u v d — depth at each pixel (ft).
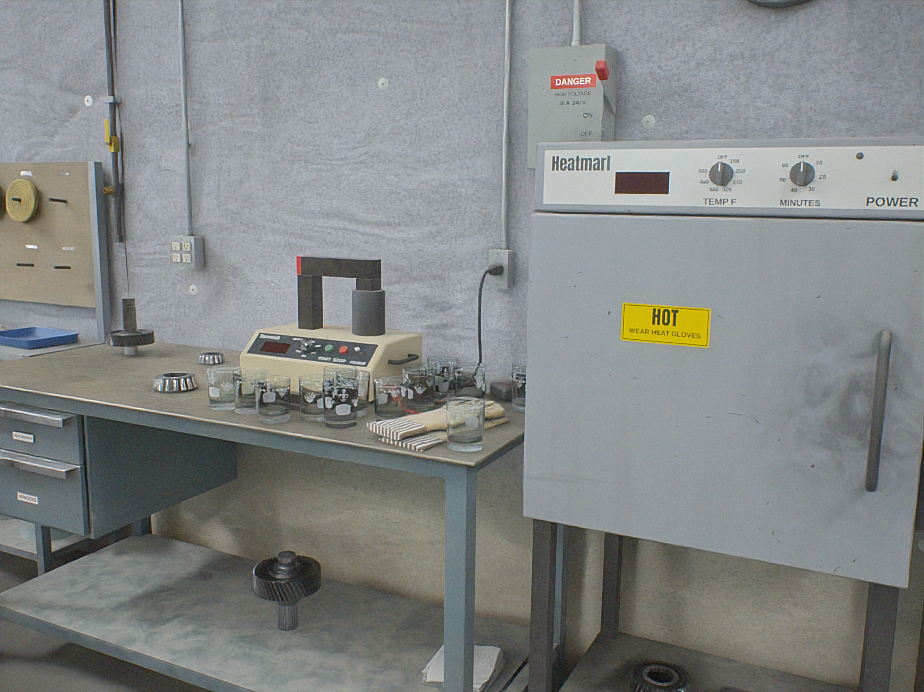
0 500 7.969
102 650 7.726
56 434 7.481
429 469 5.815
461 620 5.837
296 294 9.045
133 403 6.934
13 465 7.631
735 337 4.916
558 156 5.296
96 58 9.779
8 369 8.185
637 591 7.800
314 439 6.053
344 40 8.366
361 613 8.264
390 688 7.011
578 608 8.086
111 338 8.817
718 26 6.783
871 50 6.343
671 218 4.983
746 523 5.041
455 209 8.035
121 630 7.878
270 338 7.521
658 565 7.670
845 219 4.722
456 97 7.888
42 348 9.668
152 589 8.702
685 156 4.957
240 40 8.859
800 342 4.763
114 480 7.699
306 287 7.630
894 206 4.517
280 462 9.467
